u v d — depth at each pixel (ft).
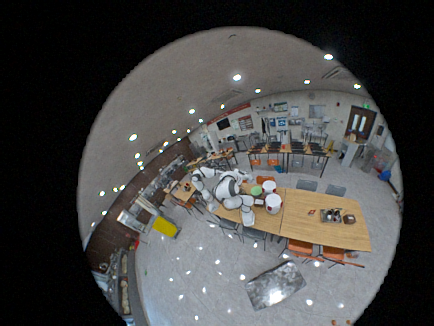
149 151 6.287
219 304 2.991
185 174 19.067
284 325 1.555
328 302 1.413
